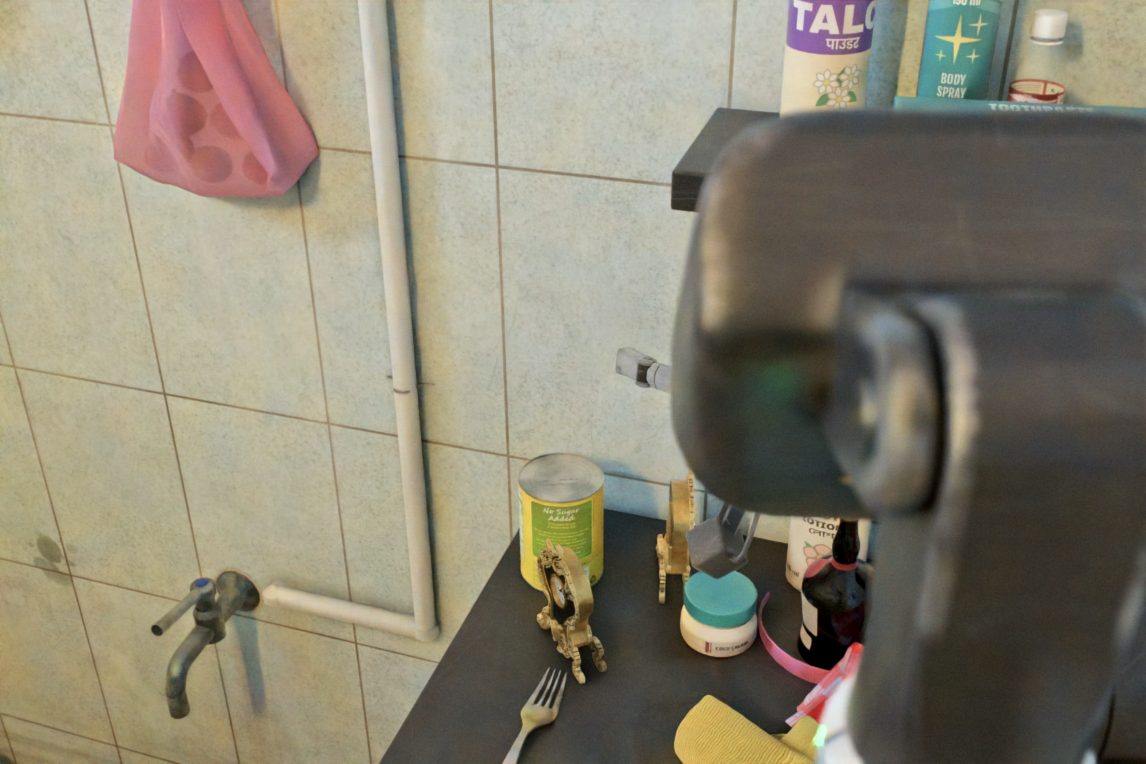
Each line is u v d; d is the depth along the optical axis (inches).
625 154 39.88
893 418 4.66
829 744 5.95
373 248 44.97
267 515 53.65
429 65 40.67
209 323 49.40
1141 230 5.74
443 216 43.31
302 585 55.09
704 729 35.75
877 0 35.02
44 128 47.38
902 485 4.74
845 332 5.54
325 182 44.27
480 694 38.68
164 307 49.79
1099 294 5.53
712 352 5.87
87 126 46.64
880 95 36.27
